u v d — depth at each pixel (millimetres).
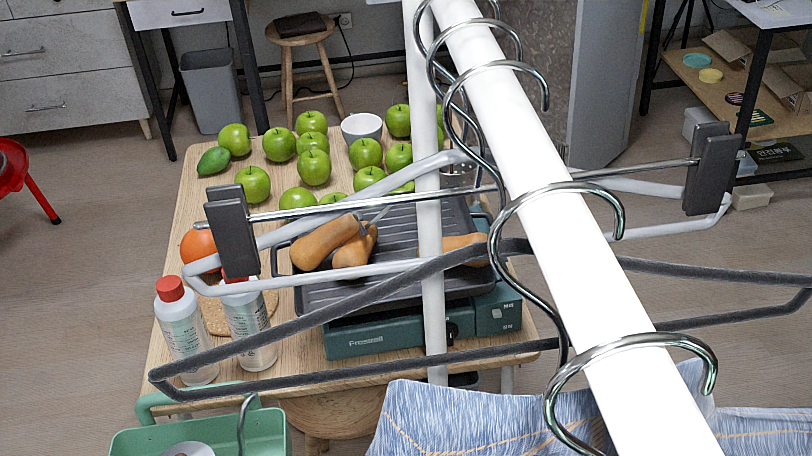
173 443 1191
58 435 2077
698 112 2979
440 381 899
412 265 539
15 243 2788
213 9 2766
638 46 2704
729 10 3224
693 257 2484
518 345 462
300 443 2004
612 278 233
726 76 2827
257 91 2535
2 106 3091
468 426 332
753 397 2026
